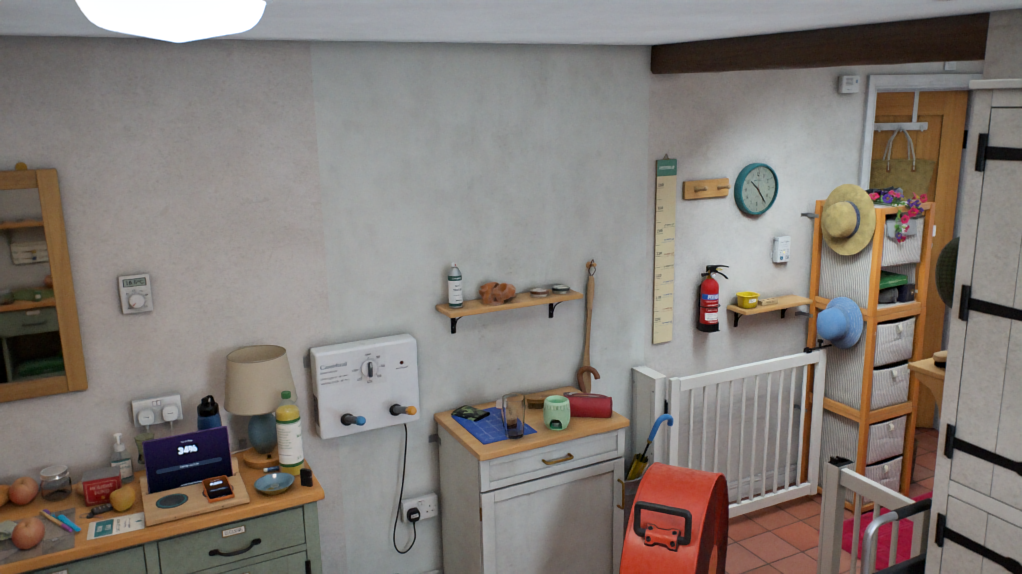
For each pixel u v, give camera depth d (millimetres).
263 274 2824
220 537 2477
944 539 2105
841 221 3670
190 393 2789
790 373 4134
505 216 3214
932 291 4727
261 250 2806
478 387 3308
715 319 3705
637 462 3456
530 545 3068
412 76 2932
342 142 2862
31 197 2454
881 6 1900
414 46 2914
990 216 1894
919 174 4503
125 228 2598
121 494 2452
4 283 2466
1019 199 1831
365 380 2973
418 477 3261
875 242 3641
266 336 2871
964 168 4550
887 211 3619
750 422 4070
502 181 3178
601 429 3085
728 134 3651
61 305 2534
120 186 2569
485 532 2953
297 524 2584
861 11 2016
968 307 1966
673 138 3516
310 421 3006
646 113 3427
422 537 3323
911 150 4585
